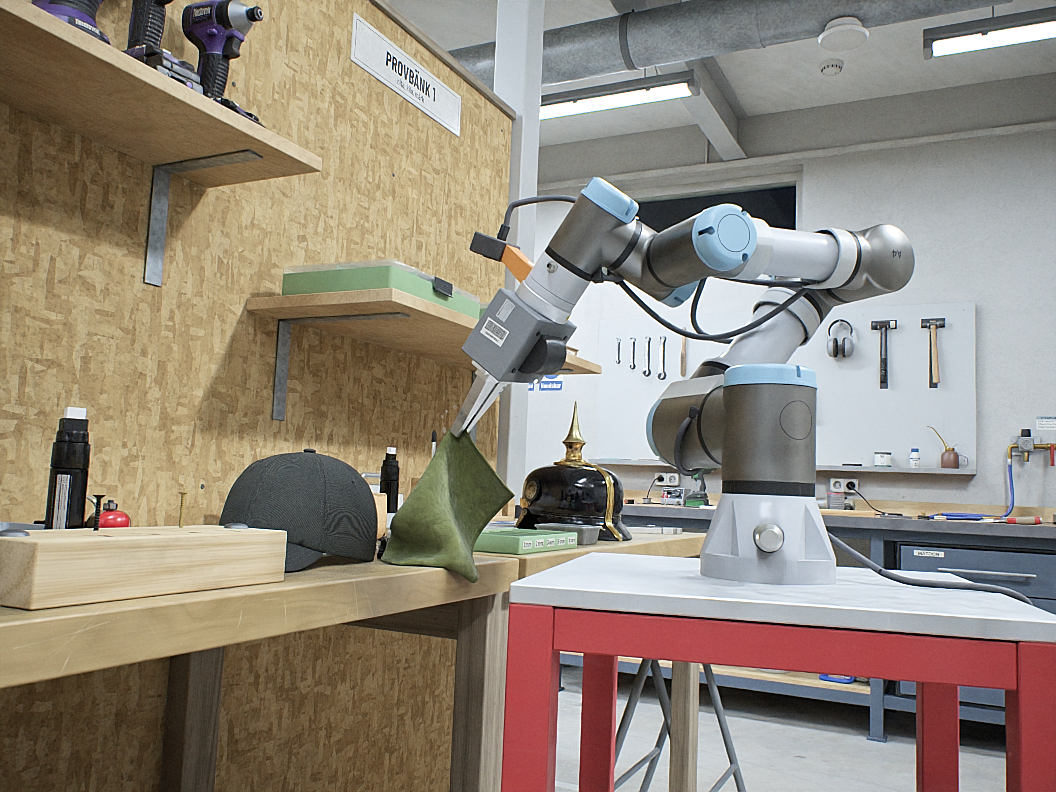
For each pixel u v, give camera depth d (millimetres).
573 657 4223
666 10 3174
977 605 705
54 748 1188
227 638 692
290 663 1602
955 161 4317
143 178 1322
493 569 1080
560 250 958
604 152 5157
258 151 1261
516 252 1011
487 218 2269
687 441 944
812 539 833
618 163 5110
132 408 1302
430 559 983
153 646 630
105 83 1058
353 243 1774
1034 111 4188
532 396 5194
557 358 995
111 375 1271
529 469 5152
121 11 1290
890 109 4477
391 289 1378
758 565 811
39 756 1169
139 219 1316
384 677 1858
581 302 5119
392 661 1884
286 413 1596
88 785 1234
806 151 4616
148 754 1324
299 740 1622
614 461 4788
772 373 845
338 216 1732
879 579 898
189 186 1400
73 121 1179
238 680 1488
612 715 1051
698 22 3108
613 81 4452
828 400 4430
